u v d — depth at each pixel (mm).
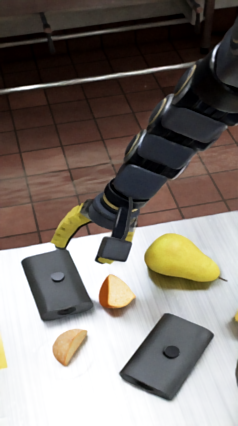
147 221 1858
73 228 591
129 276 705
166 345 604
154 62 2504
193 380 607
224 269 707
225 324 653
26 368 625
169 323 622
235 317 647
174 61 2503
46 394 603
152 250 666
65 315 666
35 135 2188
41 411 591
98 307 676
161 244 663
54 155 2103
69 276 672
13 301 687
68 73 2472
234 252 724
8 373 622
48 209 1914
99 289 682
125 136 2161
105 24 2483
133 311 670
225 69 334
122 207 523
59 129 2207
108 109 2283
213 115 411
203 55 2526
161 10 2480
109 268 715
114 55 2557
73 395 601
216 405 587
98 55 2562
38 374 620
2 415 590
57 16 2399
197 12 1842
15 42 2270
